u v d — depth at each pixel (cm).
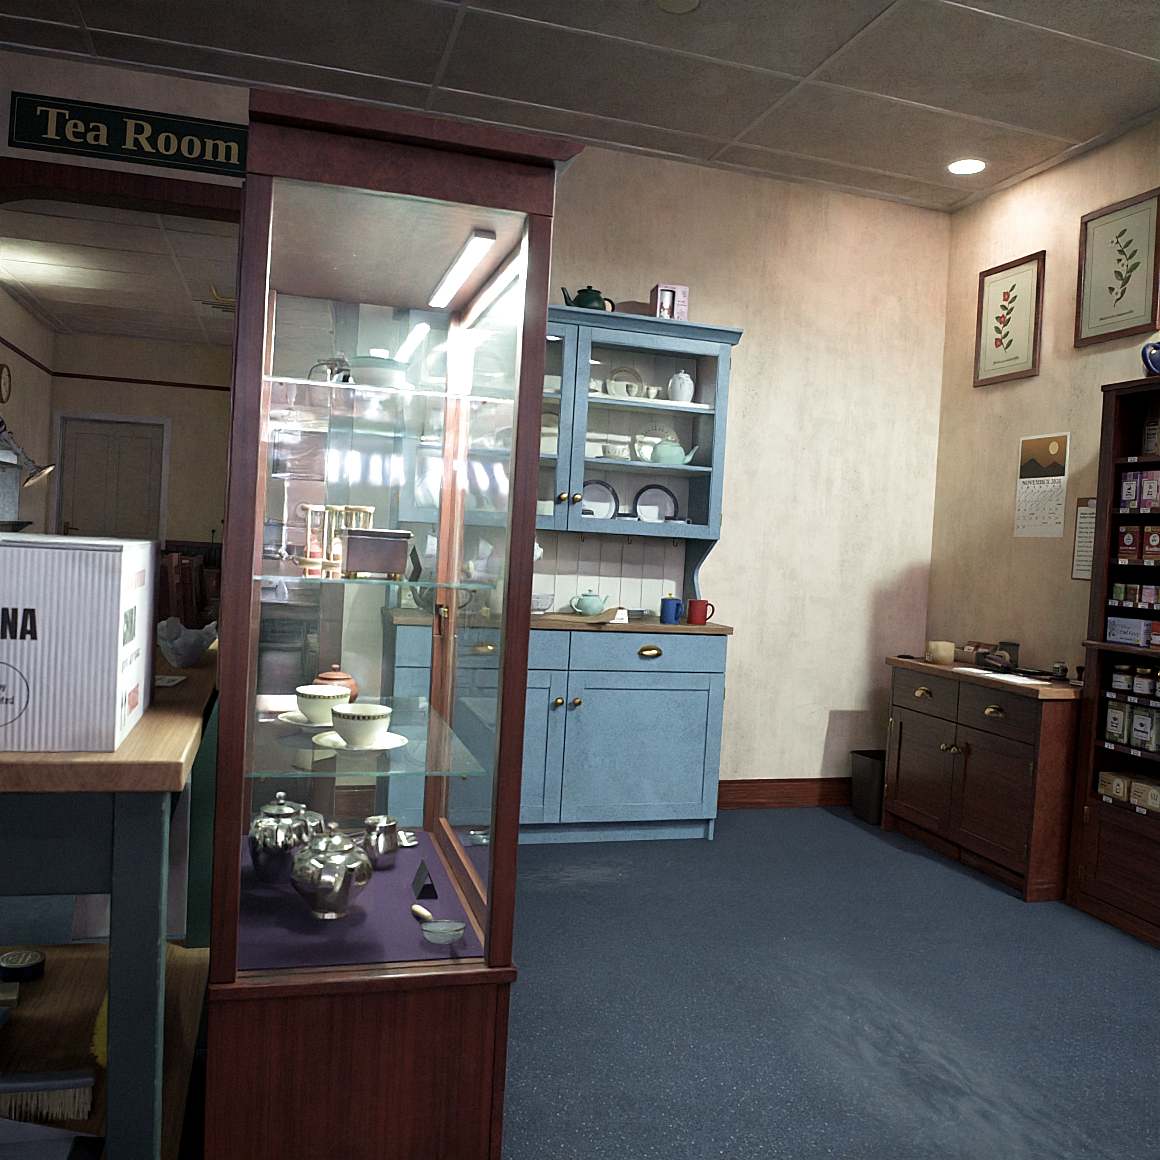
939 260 465.3
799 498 449.3
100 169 360.0
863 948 292.9
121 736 111.6
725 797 443.9
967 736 373.9
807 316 446.6
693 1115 200.6
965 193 442.7
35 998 185.4
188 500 943.7
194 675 165.3
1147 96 338.2
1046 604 397.0
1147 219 354.5
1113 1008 258.8
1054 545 394.3
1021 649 409.4
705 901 326.2
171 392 935.1
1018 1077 221.3
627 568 425.5
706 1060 223.1
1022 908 333.7
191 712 133.2
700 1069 219.1
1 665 104.2
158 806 108.4
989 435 434.4
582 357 383.8
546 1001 248.2
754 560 444.2
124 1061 108.4
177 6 316.8
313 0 310.2
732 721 444.6
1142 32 297.5
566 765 375.4
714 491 402.1
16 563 104.2
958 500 452.9
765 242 439.2
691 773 391.2
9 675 104.5
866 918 317.9
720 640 391.4
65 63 356.1
